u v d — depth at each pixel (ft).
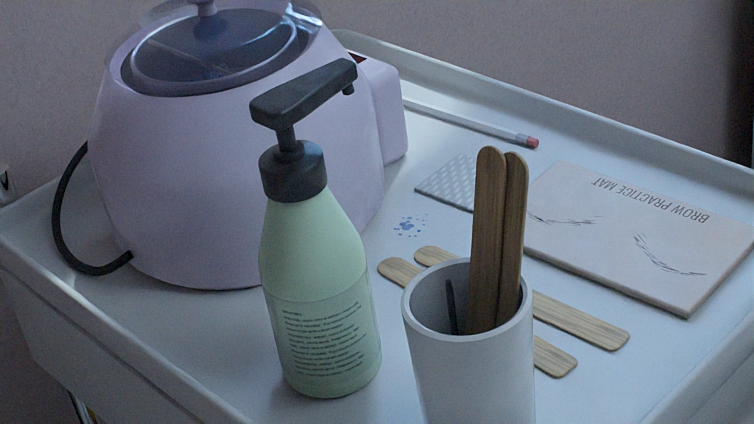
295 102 1.758
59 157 3.035
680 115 5.286
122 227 2.316
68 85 2.984
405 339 2.112
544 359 2.006
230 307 2.260
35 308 2.495
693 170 2.400
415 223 2.410
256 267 2.255
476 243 1.757
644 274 2.138
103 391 2.408
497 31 4.152
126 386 2.270
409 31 3.829
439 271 1.788
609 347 2.007
